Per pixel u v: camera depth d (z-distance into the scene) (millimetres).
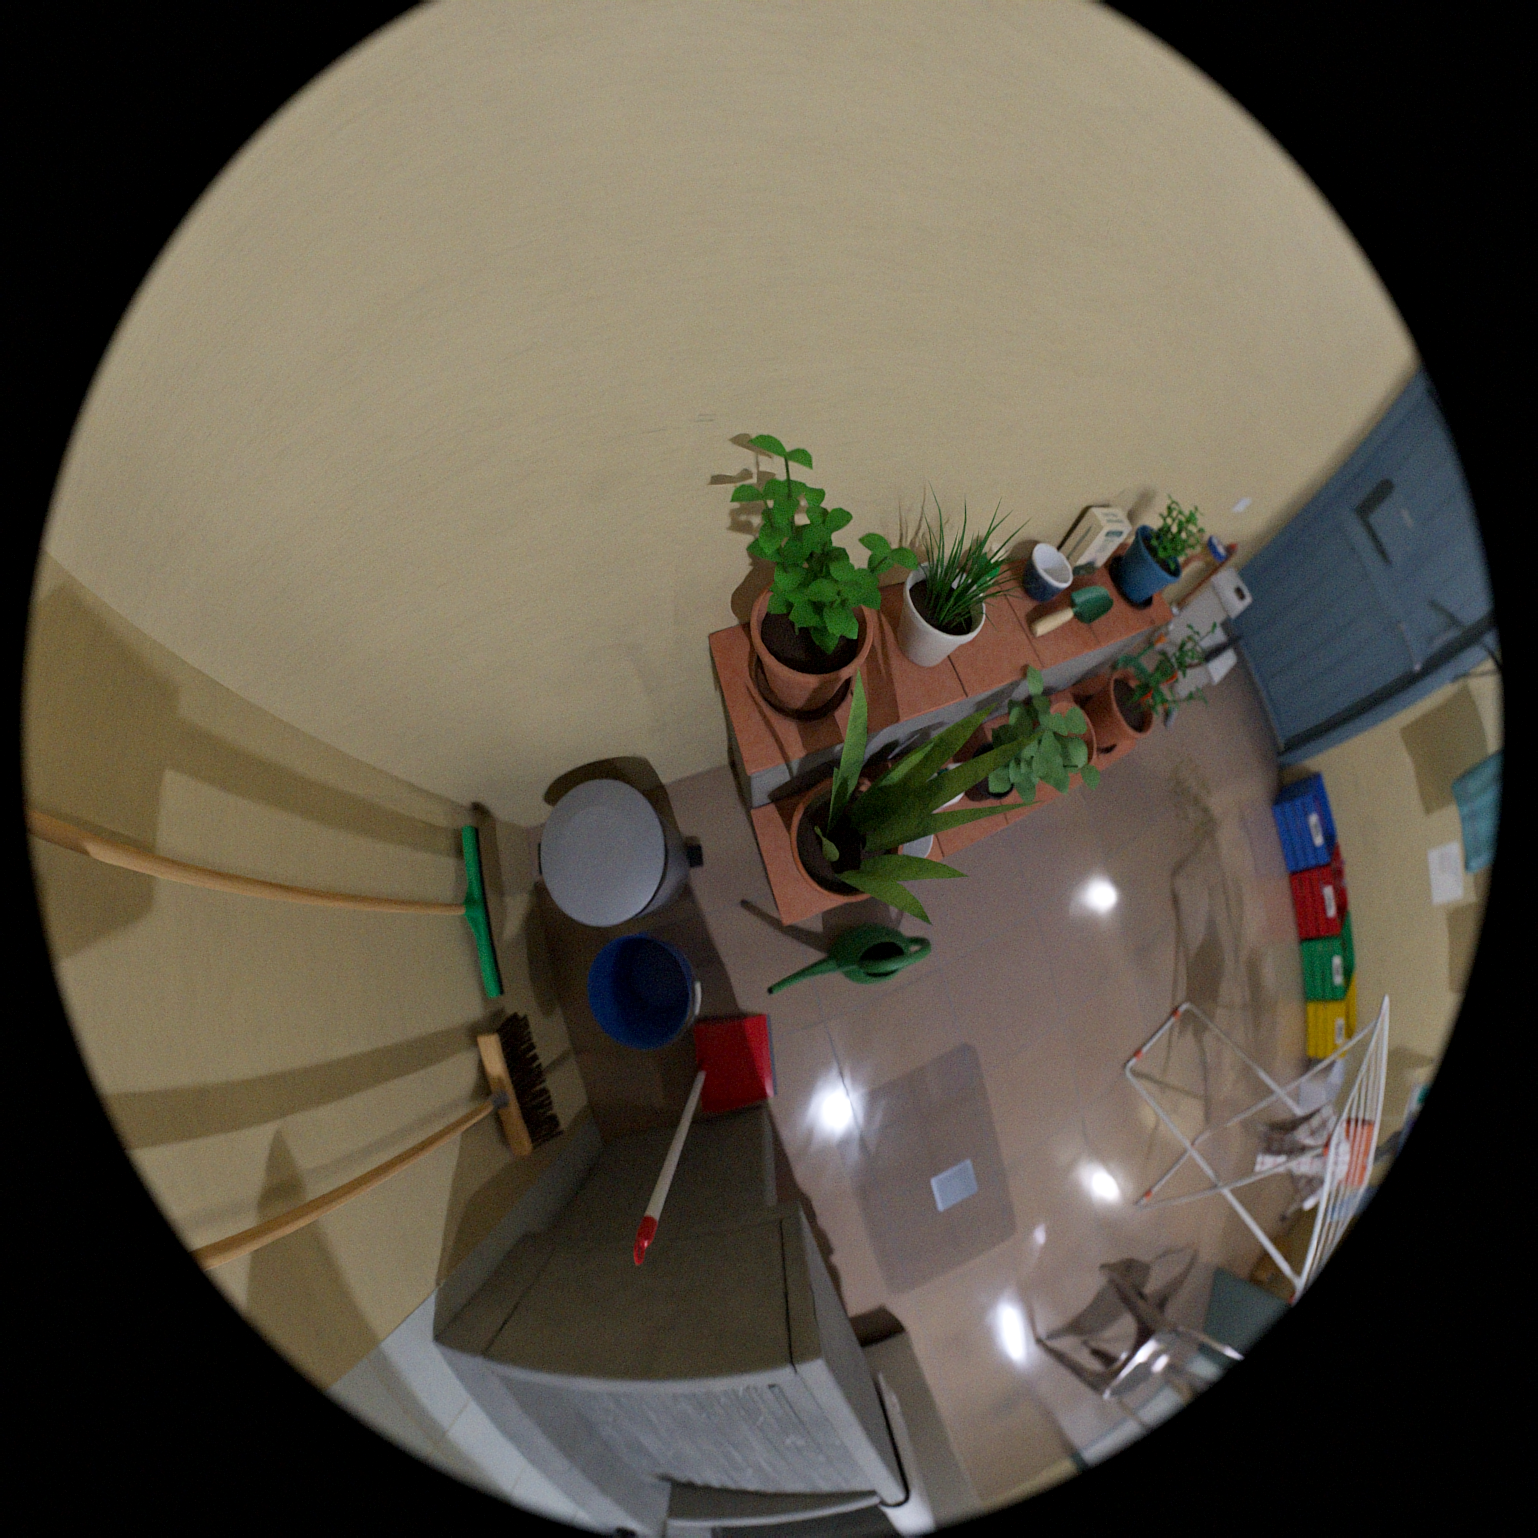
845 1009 1101
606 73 71
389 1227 226
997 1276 694
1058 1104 941
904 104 111
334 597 319
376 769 630
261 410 128
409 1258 216
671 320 259
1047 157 127
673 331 269
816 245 224
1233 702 1464
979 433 451
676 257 212
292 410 150
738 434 386
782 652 540
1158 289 223
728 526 501
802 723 641
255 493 172
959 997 1101
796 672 502
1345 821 832
